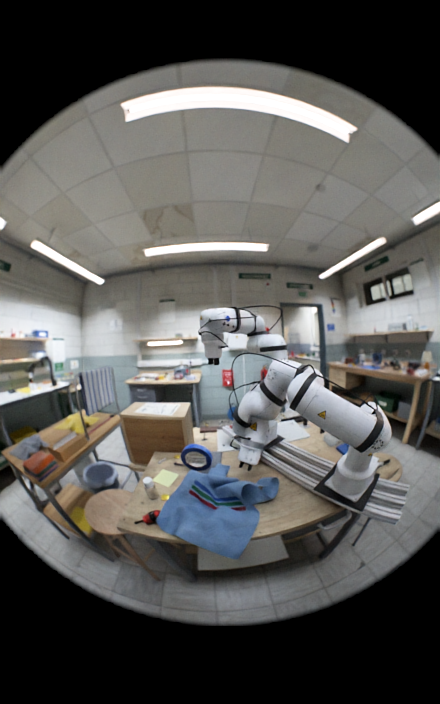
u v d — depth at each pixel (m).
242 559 0.360
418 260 1.071
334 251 2.176
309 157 0.660
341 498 0.248
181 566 0.236
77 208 0.885
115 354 2.659
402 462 0.753
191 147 0.645
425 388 1.131
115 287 2.665
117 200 1.028
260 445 0.446
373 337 2.282
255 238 2.055
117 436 1.969
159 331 2.727
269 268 2.873
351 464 0.283
